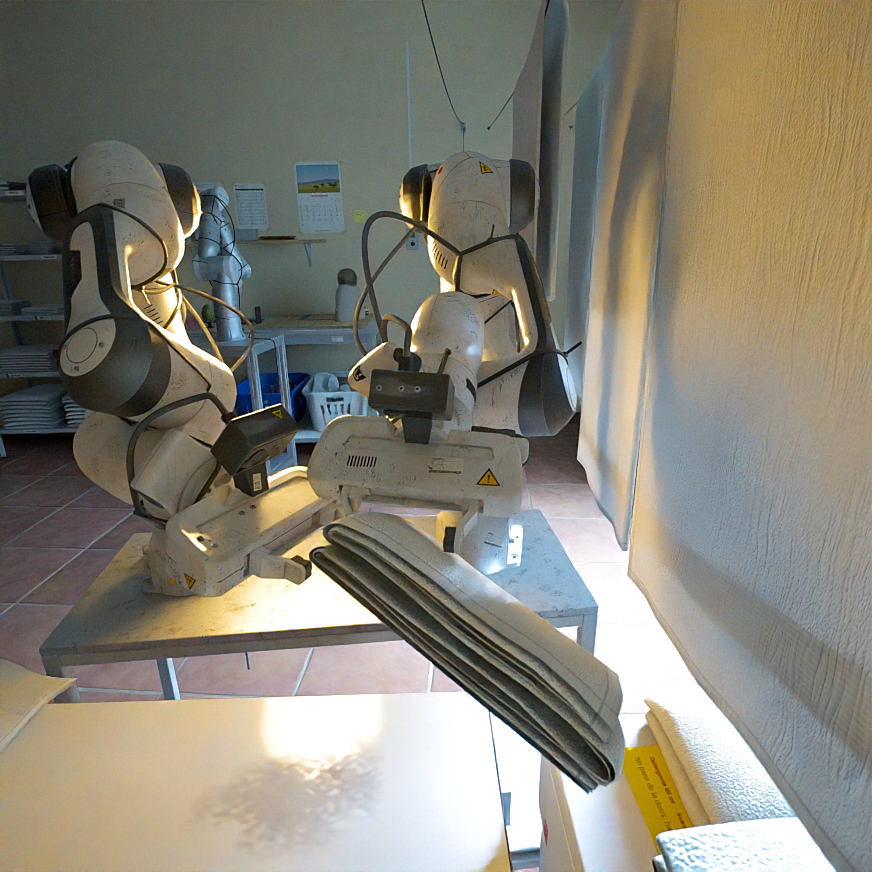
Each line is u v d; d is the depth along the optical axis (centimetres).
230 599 100.5
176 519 48.4
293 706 77.5
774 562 33.7
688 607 48.1
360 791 65.2
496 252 70.4
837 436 27.5
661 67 65.2
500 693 38.5
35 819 62.7
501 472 51.0
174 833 61.0
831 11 28.7
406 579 41.9
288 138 364.4
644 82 74.5
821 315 29.2
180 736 73.1
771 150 34.8
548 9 112.9
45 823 62.2
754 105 37.7
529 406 62.5
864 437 25.2
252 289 394.4
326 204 377.6
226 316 293.8
